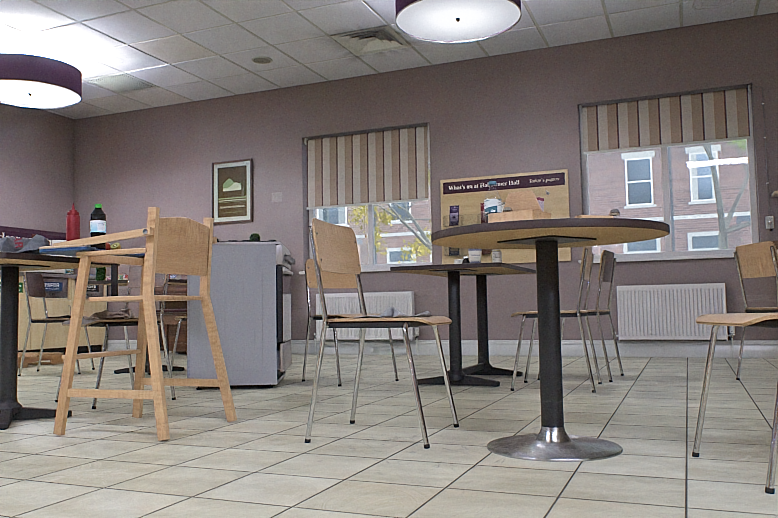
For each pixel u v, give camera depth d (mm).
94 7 5976
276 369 4510
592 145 6914
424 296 7446
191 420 3249
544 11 6222
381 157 7758
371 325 2646
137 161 8993
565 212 6926
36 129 8867
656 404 3495
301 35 6668
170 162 8795
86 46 6842
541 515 1685
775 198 6265
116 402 3948
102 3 5902
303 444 2623
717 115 6508
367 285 7699
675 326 6436
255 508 1788
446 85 7485
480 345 5091
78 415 3472
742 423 2907
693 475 2048
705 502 1770
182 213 8683
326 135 8034
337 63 7445
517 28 6594
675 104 6654
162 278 4066
